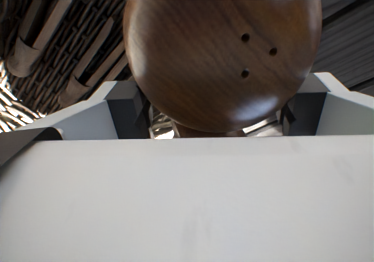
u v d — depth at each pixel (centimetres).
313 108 6.8
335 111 6.3
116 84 8.0
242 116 5.6
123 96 7.2
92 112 6.8
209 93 5.0
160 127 21.4
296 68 5.3
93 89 24.8
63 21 20.1
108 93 7.4
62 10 17.9
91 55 20.0
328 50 20.2
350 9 18.4
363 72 21.2
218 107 5.3
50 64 23.2
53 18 18.2
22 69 21.2
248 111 5.5
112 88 7.7
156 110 25.6
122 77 23.7
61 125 6.1
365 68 20.9
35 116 27.4
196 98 5.1
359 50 19.9
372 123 5.5
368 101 5.7
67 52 22.3
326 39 19.6
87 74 23.2
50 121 6.0
